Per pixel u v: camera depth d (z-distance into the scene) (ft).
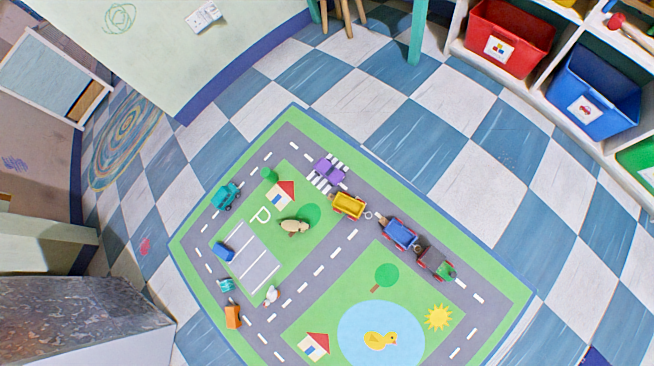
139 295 2.277
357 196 2.357
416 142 2.456
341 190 2.413
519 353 1.424
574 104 1.718
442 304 1.812
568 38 1.338
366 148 2.545
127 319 1.666
